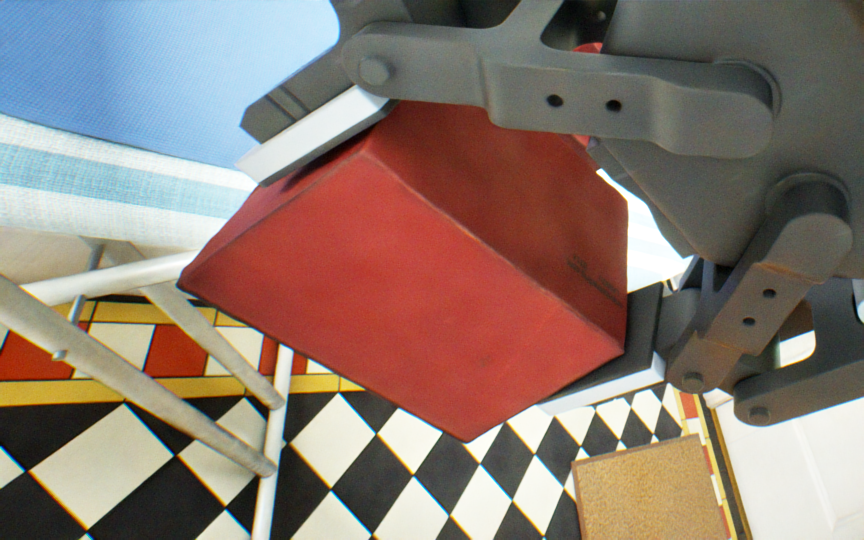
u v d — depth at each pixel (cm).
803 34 8.5
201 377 86.9
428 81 9.2
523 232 12.3
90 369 48.5
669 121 8.4
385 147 10.3
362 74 9.0
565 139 34.1
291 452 90.4
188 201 20.6
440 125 11.9
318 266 10.8
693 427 173.5
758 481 169.5
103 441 74.9
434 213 10.6
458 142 12.1
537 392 13.3
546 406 13.7
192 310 64.4
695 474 161.2
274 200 10.8
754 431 175.9
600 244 14.7
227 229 11.4
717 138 8.4
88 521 70.2
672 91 8.1
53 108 18.8
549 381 13.2
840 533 154.0
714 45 8.6
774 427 173.4
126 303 84.5
